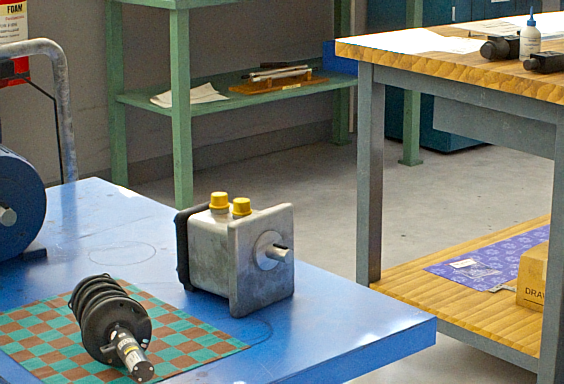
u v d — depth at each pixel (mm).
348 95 5153
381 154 2819
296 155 4885
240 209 1378
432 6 4723
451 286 2918
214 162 4709
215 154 4700
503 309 2782
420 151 4977
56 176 4174
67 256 1572
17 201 1464
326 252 3759
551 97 2281
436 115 2680
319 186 4457
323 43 4557
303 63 4716
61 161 1948
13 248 1490
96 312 1211
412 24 4527
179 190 3951
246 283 1367
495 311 2770
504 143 2547
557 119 2335
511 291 2893
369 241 2883
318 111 5050
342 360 1294
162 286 1471
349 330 1350
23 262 1548
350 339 1327
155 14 4269
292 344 1311
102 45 4141
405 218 4102
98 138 4261
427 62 2511
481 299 2840
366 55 2649
